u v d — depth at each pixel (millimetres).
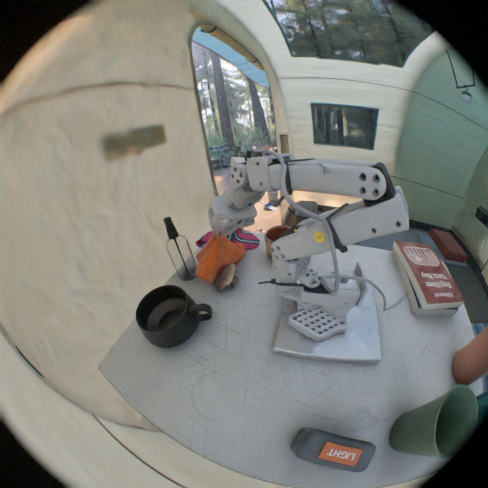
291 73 1054
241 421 148
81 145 201
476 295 665
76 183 217
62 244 212
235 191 203
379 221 100
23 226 128
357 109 1191
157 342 221
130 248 371
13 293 111
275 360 213
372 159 1619
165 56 259
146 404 162
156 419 145
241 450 115
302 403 156
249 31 547
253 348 233
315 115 1493
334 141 1680
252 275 358
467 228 1038
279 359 213
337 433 110
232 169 183
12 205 101
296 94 1320
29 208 135
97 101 186
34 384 86
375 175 89
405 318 205
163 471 143
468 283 820
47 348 160
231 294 325
